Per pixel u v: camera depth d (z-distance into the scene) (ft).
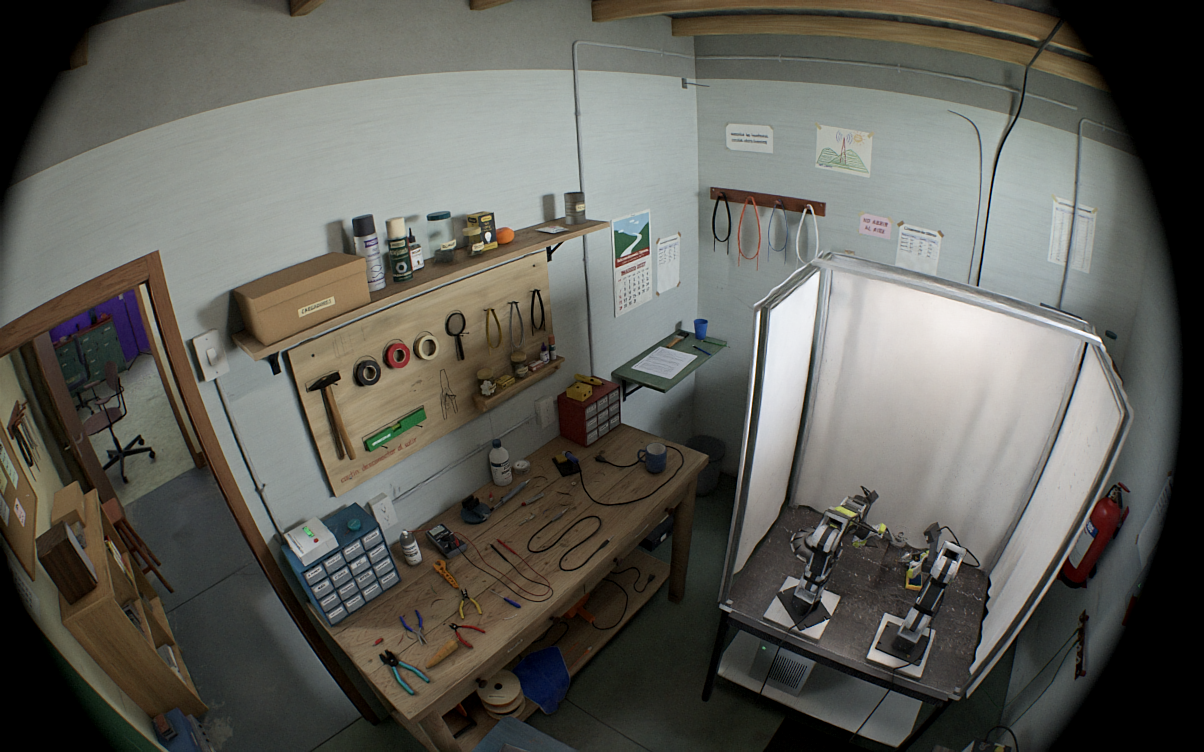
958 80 5.360
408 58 4.389
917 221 6.777
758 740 5.823
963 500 5.114
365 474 5.280
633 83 7.015
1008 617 3.507
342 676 5.621
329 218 4.360
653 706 6.581
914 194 6.639
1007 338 4.231
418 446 5.761
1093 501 2.517
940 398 4.971
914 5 3.553
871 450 5.820
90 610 4.224
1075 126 4.305
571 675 6.537
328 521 4.929
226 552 9.295
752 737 5.886
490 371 6.085
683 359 8.680
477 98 5.176
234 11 2.917
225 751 5.251
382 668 4.272
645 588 7.874
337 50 3.812
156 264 3.187
